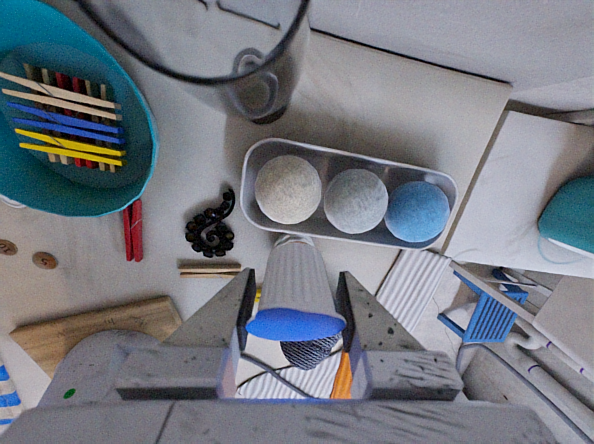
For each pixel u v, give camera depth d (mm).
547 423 1363
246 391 402
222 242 293
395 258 336
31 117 229
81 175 251
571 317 838
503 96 269
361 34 223
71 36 197
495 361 1651
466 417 62
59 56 215
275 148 259
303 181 218
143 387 67
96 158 228
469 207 363
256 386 400
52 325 306
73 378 272
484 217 372
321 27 226
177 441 54
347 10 190
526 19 166
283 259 101
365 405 62
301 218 238
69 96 209
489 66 239
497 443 58
